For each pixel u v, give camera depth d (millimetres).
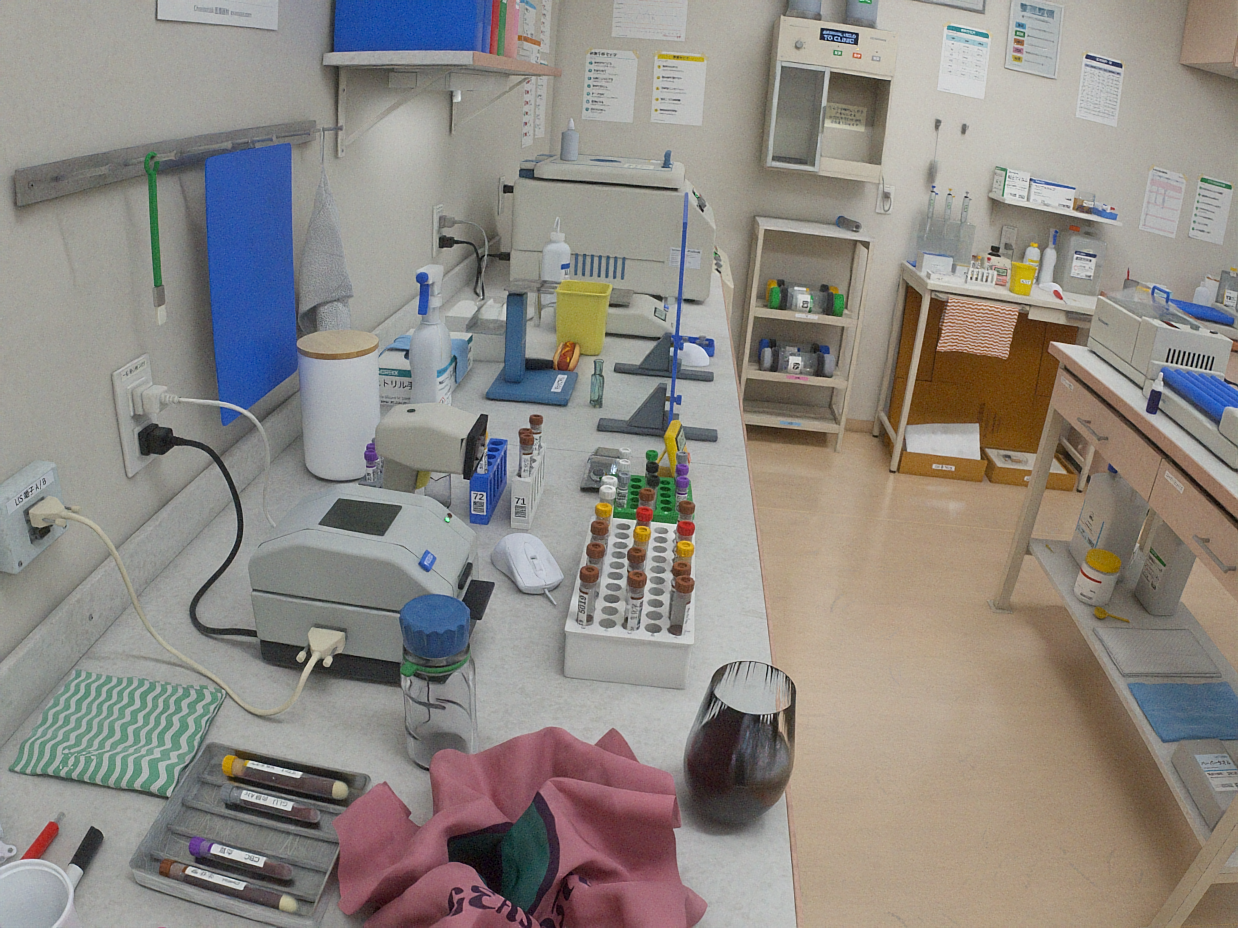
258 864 539
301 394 1098
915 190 3375
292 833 586
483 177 2354
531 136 2990
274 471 1151
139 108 757
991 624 2441
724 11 3154
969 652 2305
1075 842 1623
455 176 2058
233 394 984
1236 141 3080
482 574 957
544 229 2137
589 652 786
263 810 600
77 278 710
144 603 835
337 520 751
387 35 1174
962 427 3439
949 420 3639
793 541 2853
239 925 502
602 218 2114
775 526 2944
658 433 1356
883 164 3116
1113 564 2048
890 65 2952
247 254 973
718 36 3199
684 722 753
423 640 619
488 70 1563
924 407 3631
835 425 3540
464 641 639
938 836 1666
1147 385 1794
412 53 1161
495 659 818
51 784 581
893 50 2927
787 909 563
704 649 857
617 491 1022
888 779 1834
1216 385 1685
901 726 2007
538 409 1434
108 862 525
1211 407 1545
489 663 811
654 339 1867
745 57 3224
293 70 1097
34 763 588
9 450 638
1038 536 2992
